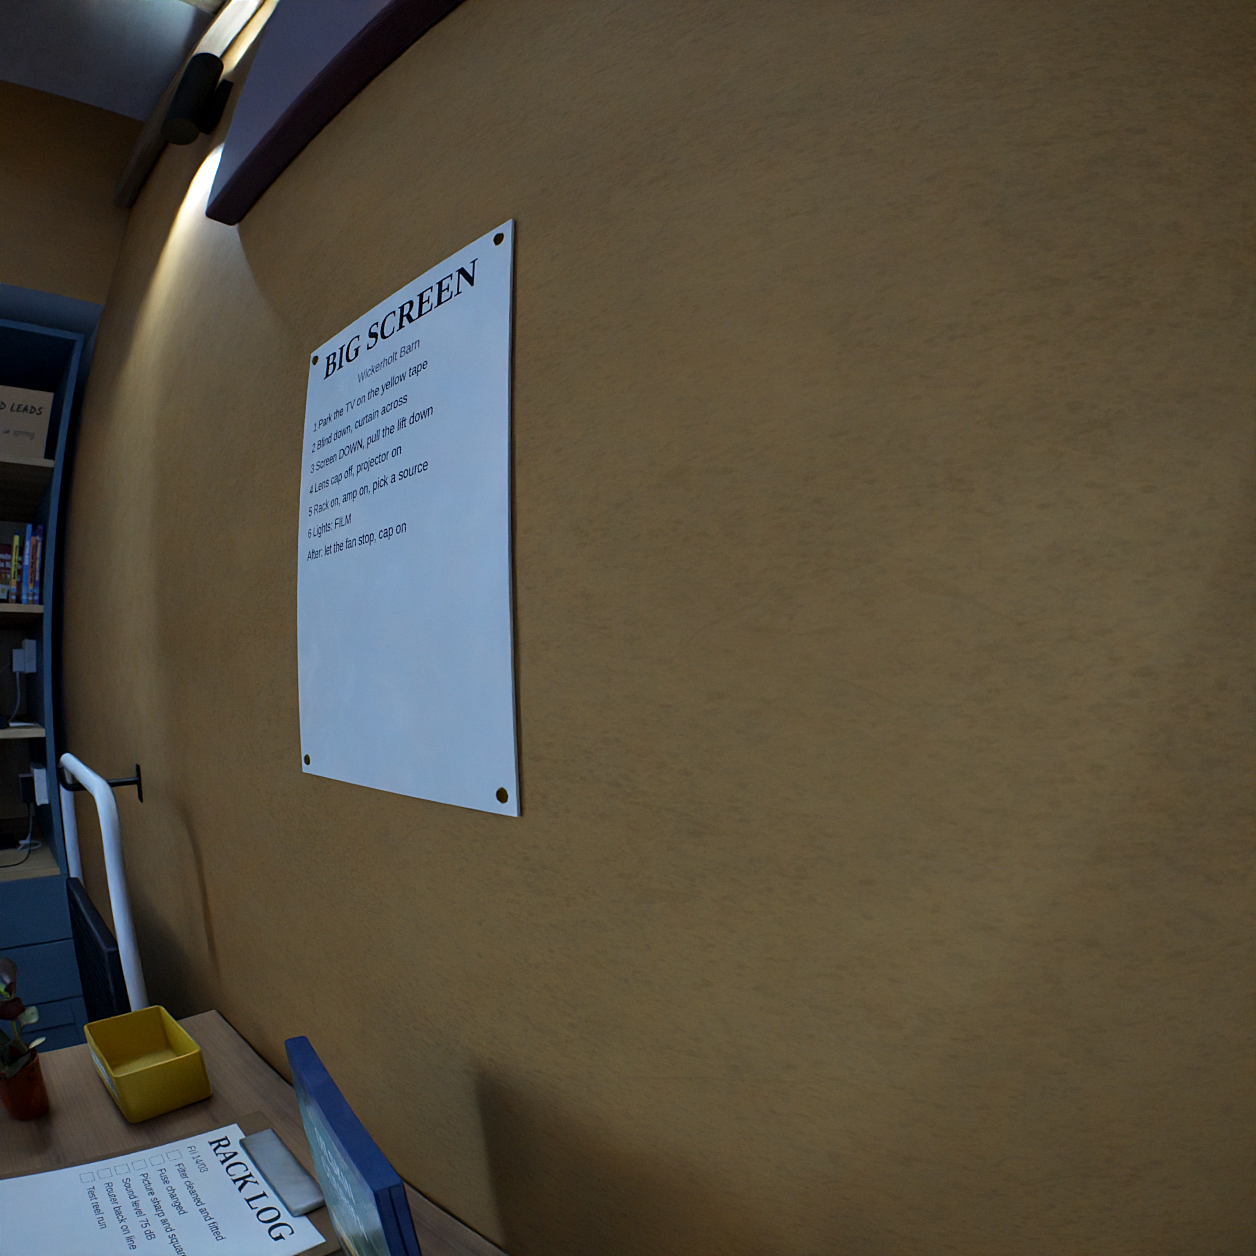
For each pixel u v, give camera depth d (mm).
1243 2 92
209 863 544
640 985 246
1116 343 150
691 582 237
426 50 376
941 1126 171
